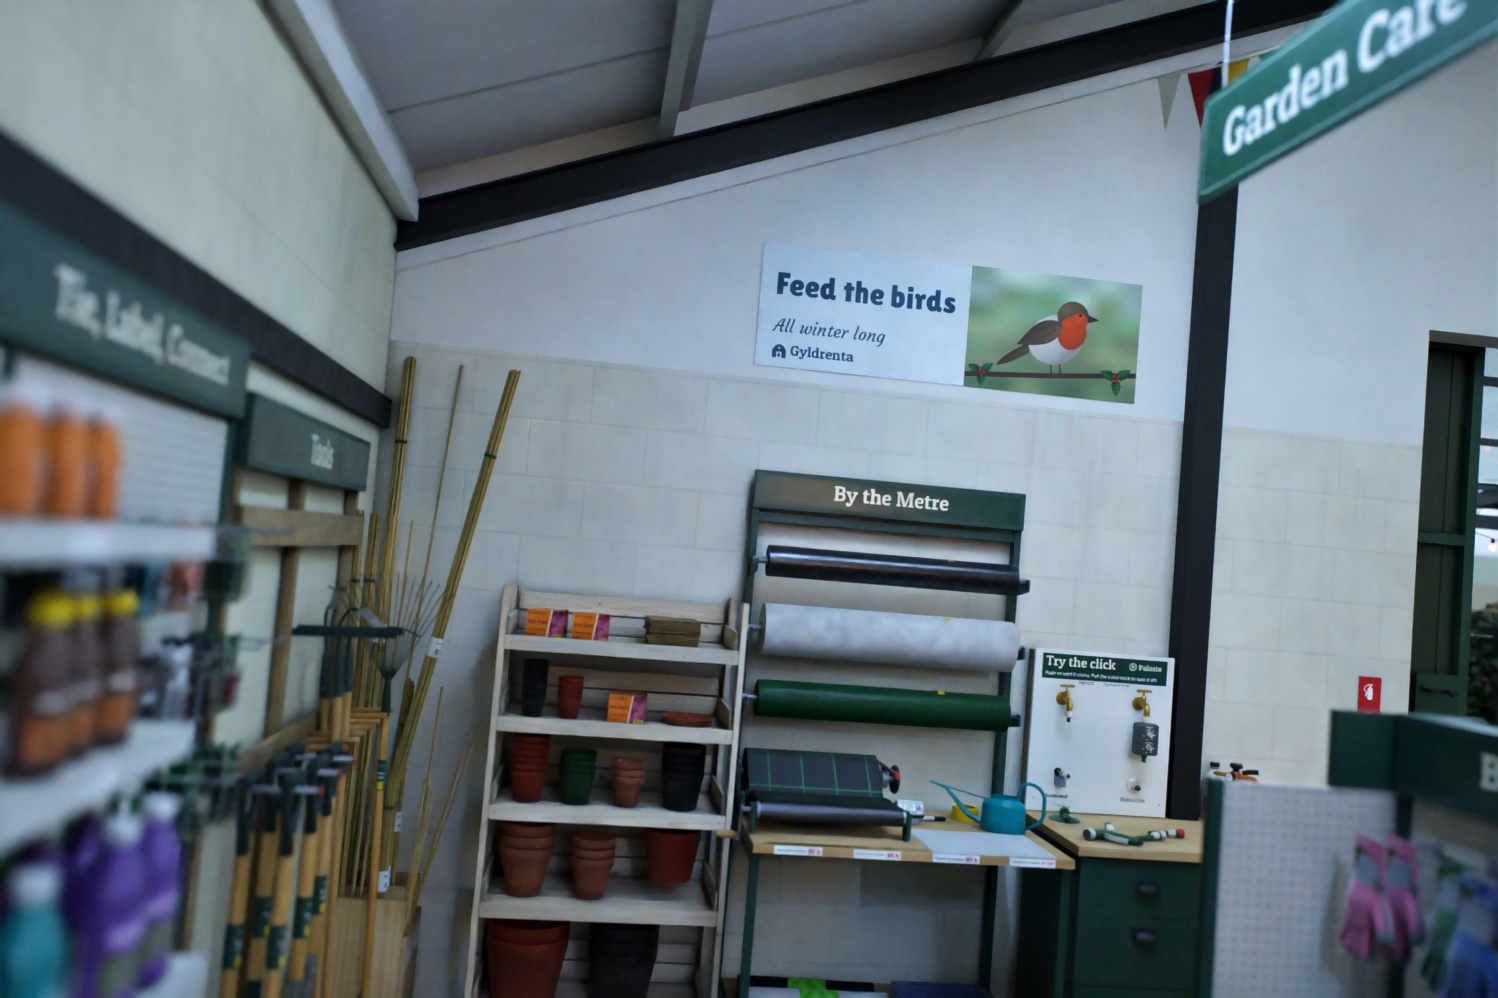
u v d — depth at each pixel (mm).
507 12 3431
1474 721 2623
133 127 2020
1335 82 2392
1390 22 2238
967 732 4741
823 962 4628
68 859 1469
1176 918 4172
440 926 4436
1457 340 5246
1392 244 5075
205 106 2349
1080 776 4695
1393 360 5056
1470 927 2158
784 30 4174
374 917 3859
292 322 3113
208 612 2557
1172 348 4922
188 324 2219
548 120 4370
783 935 4610
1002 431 4808
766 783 4292
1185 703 4766
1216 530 4918
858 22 4305
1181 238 4945
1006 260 4837
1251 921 2535
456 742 4468
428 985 4423
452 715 4470
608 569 4570
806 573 4449
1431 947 2330
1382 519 5022
